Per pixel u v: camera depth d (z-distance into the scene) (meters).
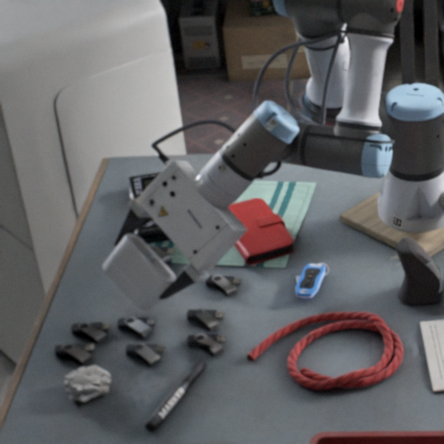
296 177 2.075
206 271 1.843
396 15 1.684
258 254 1.852
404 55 3.681
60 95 2.357
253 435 1.537
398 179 1.878
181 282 1.689
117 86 2.442
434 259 1.860
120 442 1.530
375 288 1.799
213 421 1.560
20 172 2.362
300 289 1.768
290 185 2.051
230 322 1.735
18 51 2.278
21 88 2.296
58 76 2.342
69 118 2.390
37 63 2.300
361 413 1.568
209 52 4.152
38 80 2.315
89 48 2.368
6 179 2.411
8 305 2.710
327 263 1.856
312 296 1.765
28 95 2.312
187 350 1.683
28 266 2.515
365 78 1.683
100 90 2.417
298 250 1.887
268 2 4.044
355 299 1.776
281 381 1.624
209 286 1.810
